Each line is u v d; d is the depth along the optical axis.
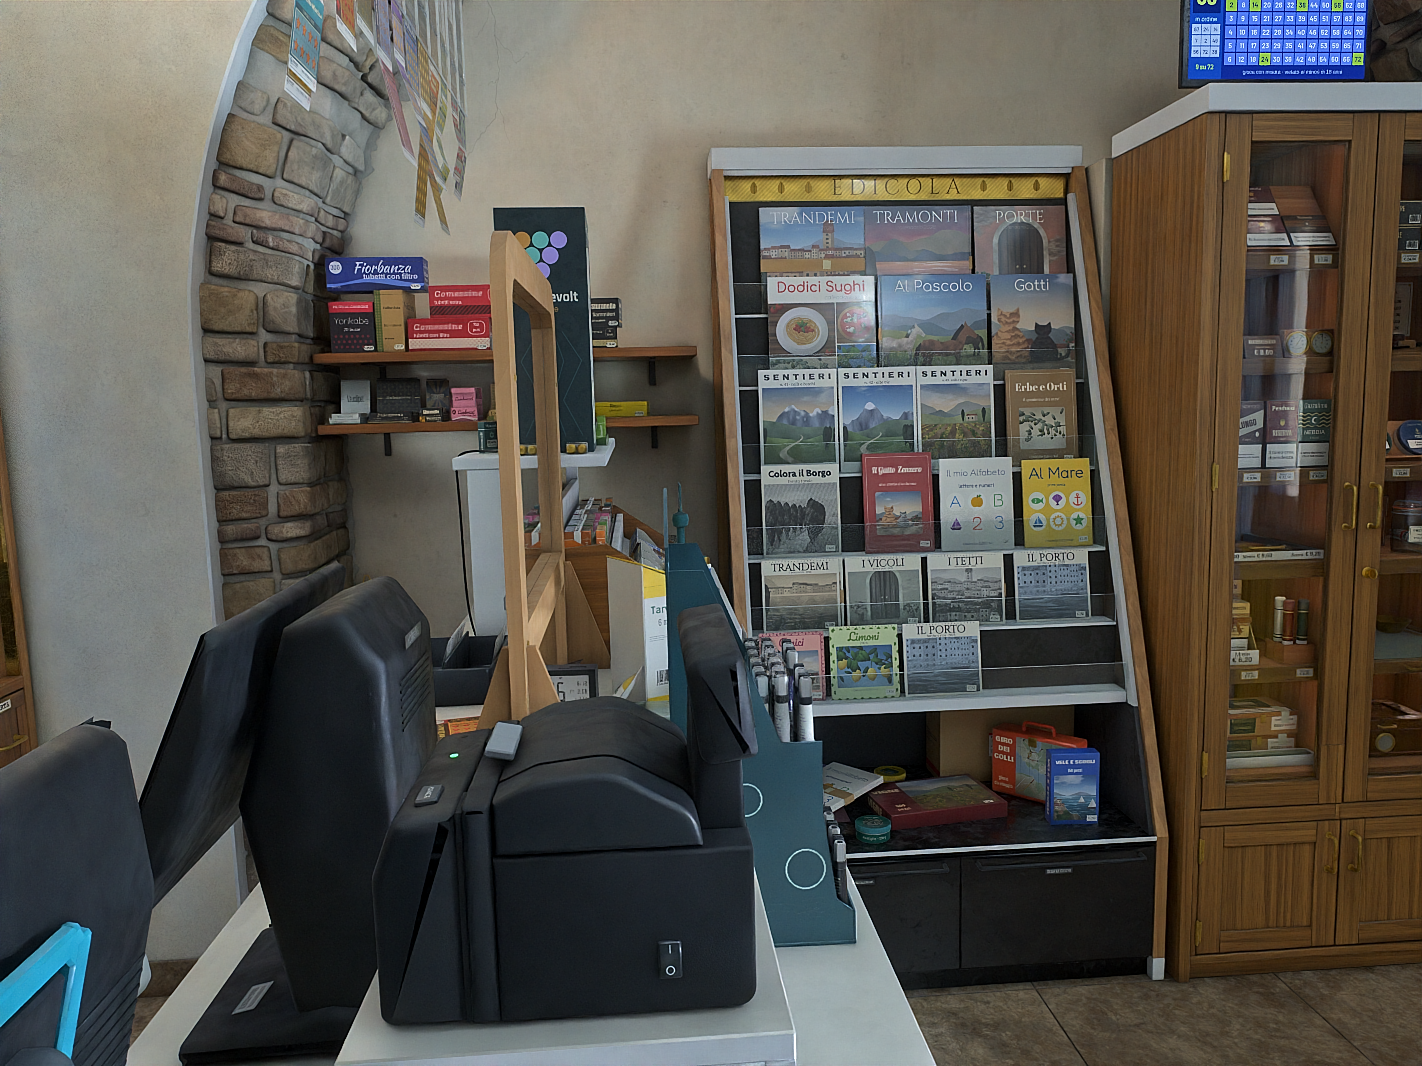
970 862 2.681
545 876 0.546
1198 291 2.531
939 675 2.822
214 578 2.699
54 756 0.454
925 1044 0.758
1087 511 2.956
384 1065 0.533
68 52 2.496
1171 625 2.715
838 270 3.057
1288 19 2.767
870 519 2.906
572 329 2.050
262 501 2.774
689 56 3.121
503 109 3.099
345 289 2.887
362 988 0.814
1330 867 2.737
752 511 2.915
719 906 0.555
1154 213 2.730
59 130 2.516
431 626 3.276
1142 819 2.760
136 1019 2.697
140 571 2.661
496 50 3.077
